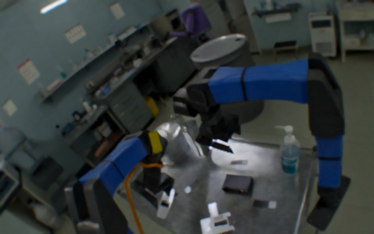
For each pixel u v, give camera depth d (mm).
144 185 554
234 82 330
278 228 475
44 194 1988
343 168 1186
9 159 1822
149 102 3027
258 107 2064
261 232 490
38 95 2030
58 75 2314
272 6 2418
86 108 2396
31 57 1986
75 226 284
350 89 1698
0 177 1397
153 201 535
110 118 2735
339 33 2107
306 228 1027
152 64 3084
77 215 283
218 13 4023
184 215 653
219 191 673
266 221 510
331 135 264
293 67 271
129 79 2588
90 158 2450
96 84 2783
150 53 3022
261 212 540
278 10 2330
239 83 327
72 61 2450
